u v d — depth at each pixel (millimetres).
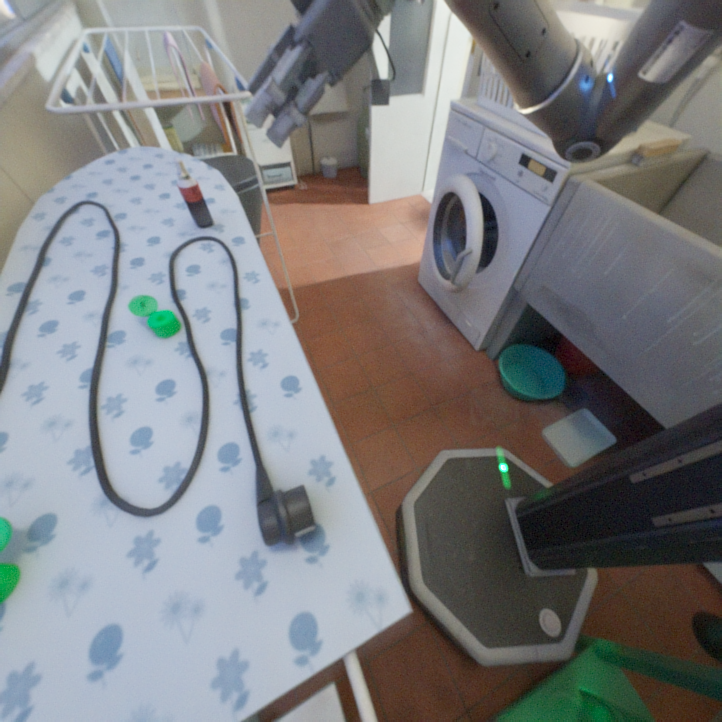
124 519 246
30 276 408
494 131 988
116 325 369
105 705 186
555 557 647
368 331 1556
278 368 339
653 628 892
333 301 1681
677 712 792
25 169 631
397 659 835
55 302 389
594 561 554
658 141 861
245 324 376
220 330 369
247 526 245
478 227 1032
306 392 321
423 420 1268
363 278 1808
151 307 362
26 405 302
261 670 197
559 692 696
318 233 2080
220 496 258
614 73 333
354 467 1143
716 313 642
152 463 273
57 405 303
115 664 196
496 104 1001
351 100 2371
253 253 464
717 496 350
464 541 784
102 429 290
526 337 1416
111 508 250
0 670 193
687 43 271
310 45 303
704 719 786
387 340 1524
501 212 1081
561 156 437
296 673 196
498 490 862
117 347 349
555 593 725
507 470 896
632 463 459
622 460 480
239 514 250
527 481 879
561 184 853
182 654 200
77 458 273
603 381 1415
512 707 756
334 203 2335
